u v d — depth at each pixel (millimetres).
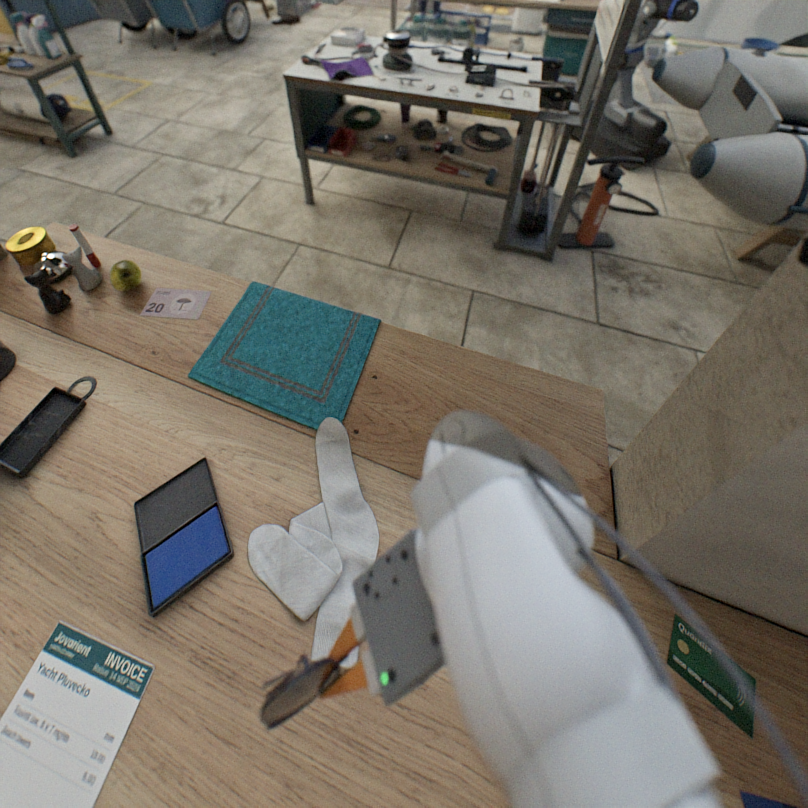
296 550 591
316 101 2408
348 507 635
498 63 2095
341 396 766
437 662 281
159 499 647
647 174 2713
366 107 2609
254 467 682
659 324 1856
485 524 234
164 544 597
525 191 2492
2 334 879
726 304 1933
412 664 288
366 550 594
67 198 2595
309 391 774
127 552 601
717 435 433
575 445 702
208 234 2334
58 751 466
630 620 209
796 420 338
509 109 1745
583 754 166
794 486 376
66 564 591
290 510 637
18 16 2703
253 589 569
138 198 2588
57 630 540
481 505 244
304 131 2243
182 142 3089
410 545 324
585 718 174
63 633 537
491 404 756
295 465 684
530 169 2545
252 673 510
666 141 2716
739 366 419
